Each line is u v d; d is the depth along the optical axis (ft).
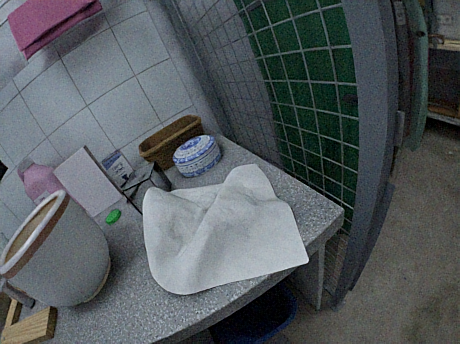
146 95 1.962
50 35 1.069
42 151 1.576
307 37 1.226
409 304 1.680
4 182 1.377
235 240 0.740
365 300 2.149
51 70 1.338
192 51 1.890
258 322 2.599
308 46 1.286
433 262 1.887
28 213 1.657
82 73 1.532
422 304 1.540
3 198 1.406
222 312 0.619
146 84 1.913
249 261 0.713
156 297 0.710
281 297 2.645
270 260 0.685
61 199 0.730
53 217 0.627
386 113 0.514
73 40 1.336
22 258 0.447
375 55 0.432
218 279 0.680
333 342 1.867
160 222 0.858
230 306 0.621
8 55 0.986
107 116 1.842
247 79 2.454
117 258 1.002
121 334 0.575
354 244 1.109
